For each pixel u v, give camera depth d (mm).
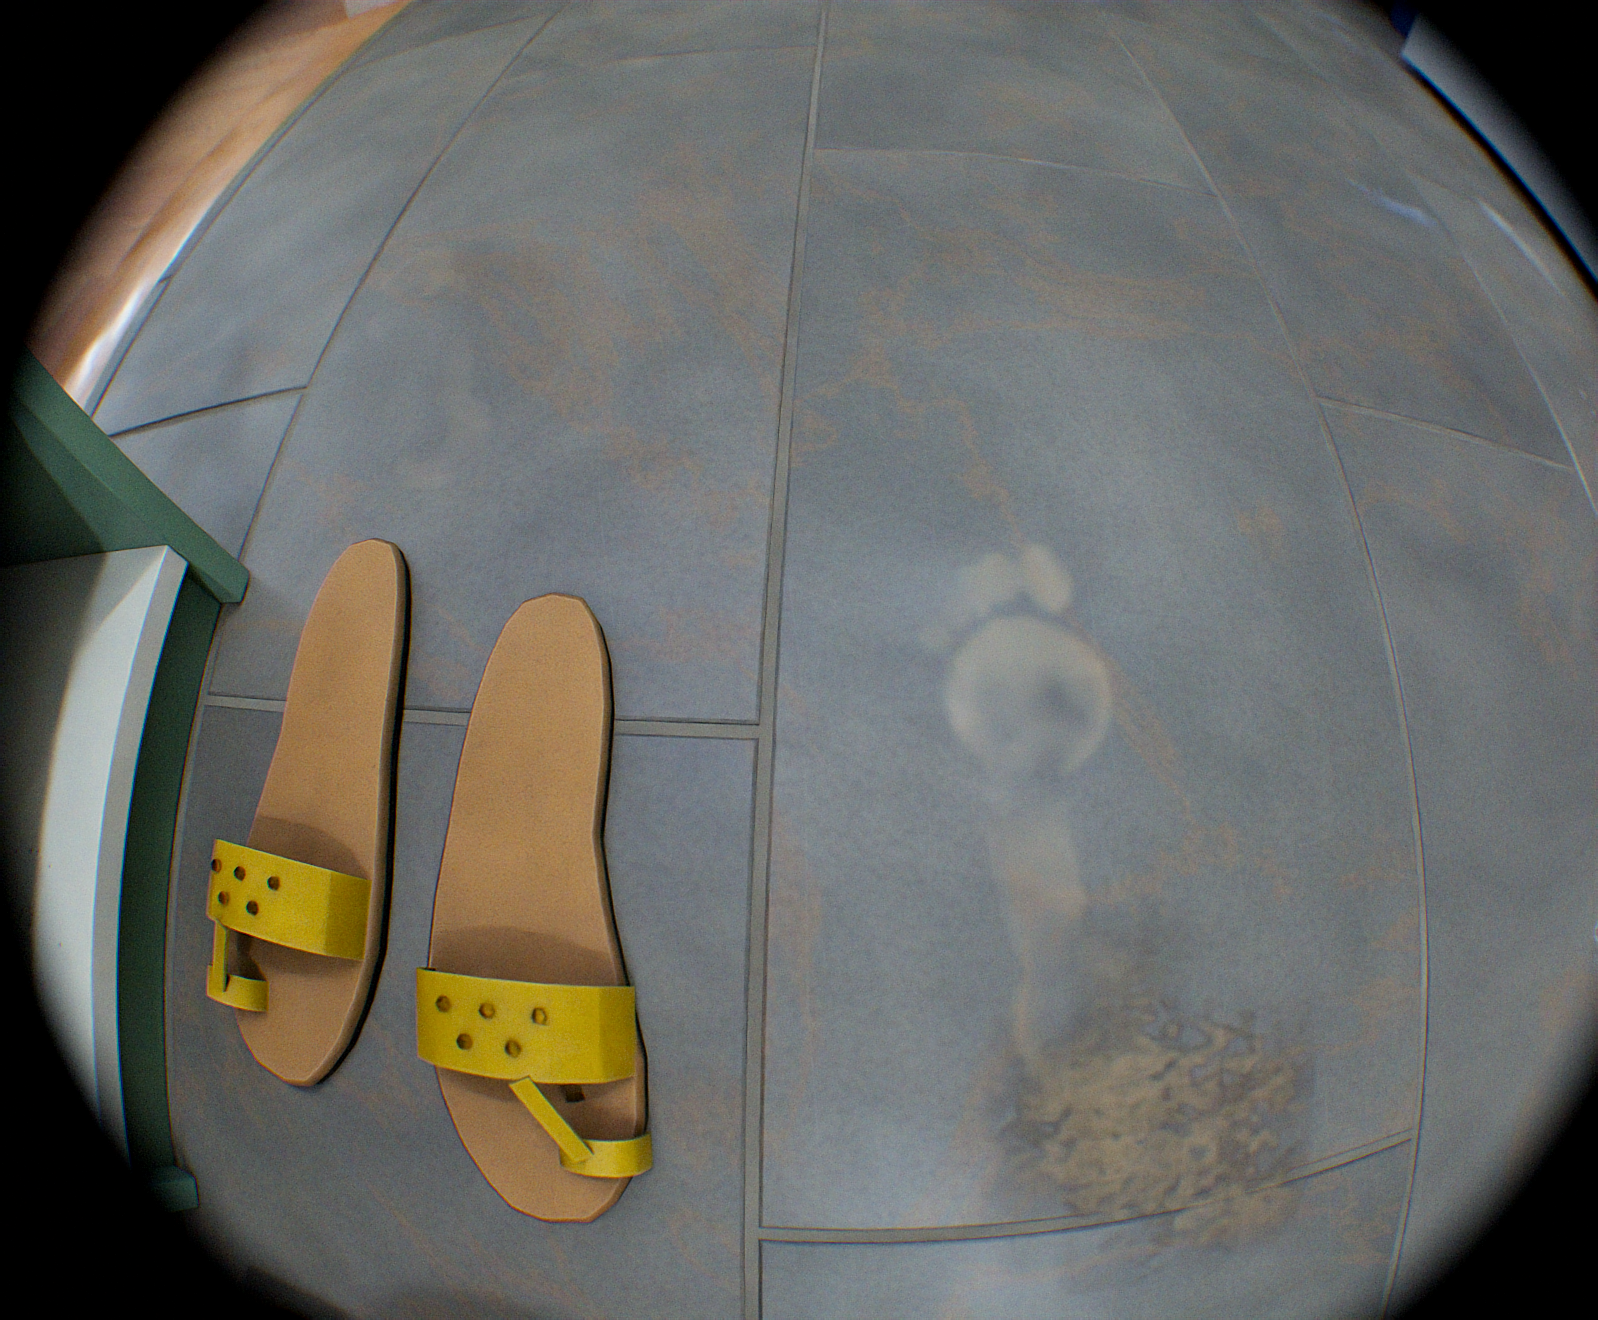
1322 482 363
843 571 338
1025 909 286
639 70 525
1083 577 338
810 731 312
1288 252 442
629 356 385
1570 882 275
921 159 459
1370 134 559
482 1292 217
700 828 297
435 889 273
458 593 334
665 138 472
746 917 285
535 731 296
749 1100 260
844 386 376
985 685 319
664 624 328
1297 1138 243
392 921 278
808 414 369
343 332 405
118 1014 213
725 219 429
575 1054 225
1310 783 302
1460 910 276
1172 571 340
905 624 329
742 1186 245
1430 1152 230
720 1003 272
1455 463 376
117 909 220
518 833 281
